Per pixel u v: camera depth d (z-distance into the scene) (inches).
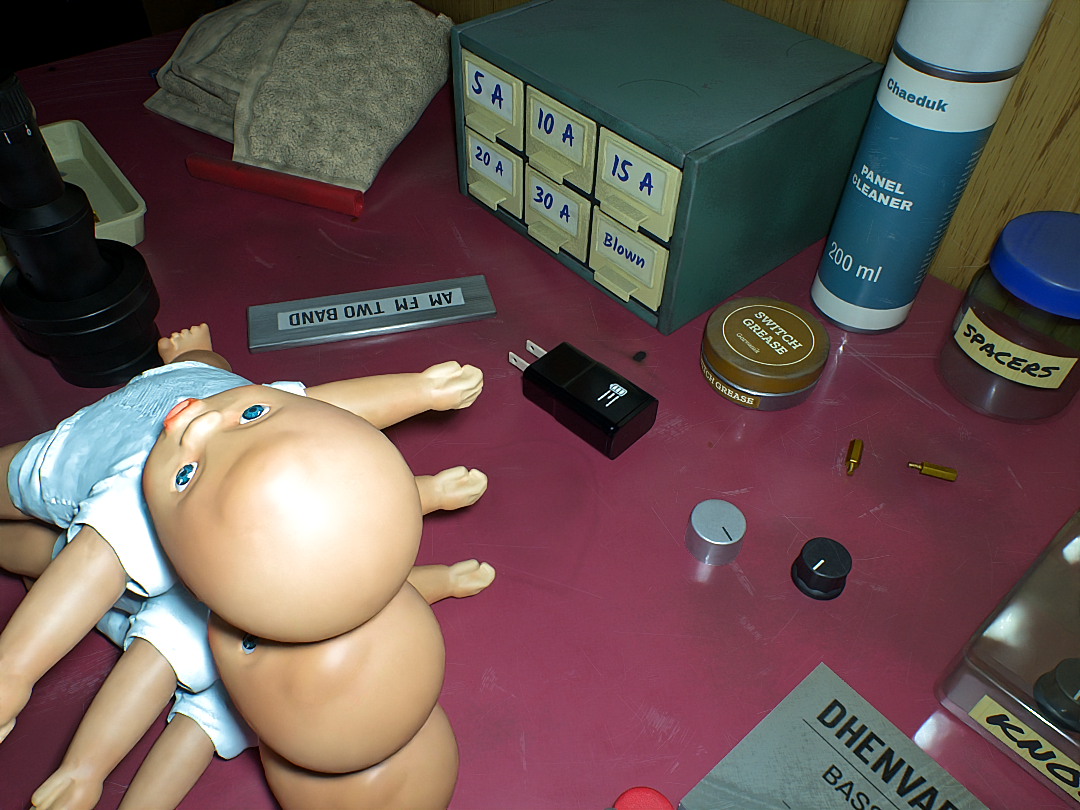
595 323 18.21
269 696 8.24
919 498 15.11
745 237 17.76
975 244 18.58
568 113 16.93
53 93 24.62
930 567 14.11
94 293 15.46
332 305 18.13
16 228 14.17
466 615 13.31
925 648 13.10
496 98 18.48
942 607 13.60
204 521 6.91
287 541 6.77
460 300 18.32
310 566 6.84
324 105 21.36
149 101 24.05
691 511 14.80
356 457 7.20
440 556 14.05
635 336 17.95
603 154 16.61
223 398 7.77
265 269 19.26
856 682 12.69
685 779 11.66
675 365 17.35
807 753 11.32
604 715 12.25
